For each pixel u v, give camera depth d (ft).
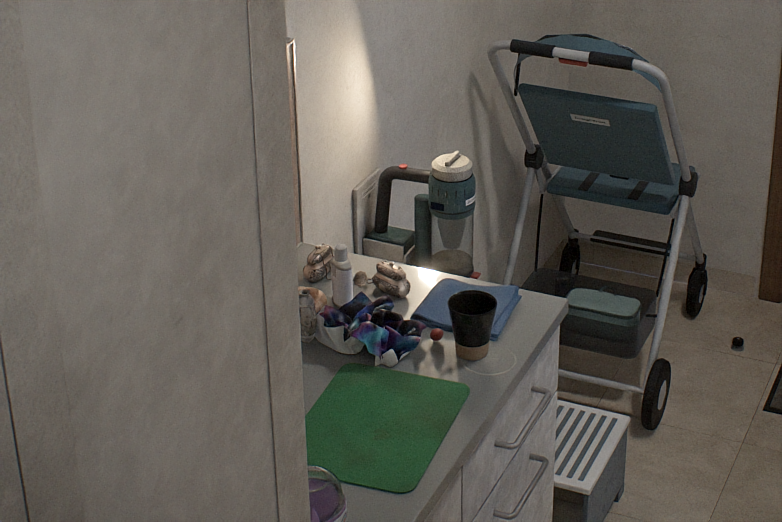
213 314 5.210
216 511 5.460
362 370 8.460
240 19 5.053
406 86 11.138
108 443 4.705
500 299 9.113
